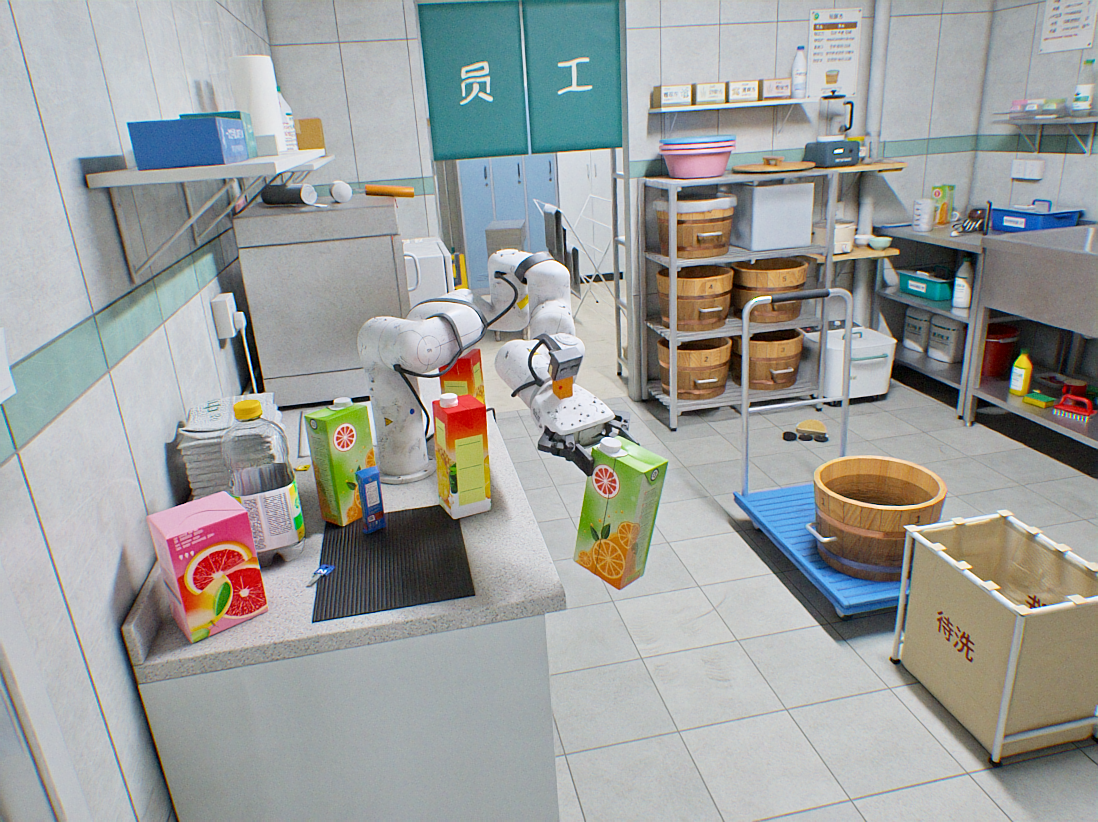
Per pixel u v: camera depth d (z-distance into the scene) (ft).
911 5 12.714
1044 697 5.915
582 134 12.534
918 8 12.753
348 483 4.376
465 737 3.822
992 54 13.145
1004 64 12.924
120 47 4.328
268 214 5.850
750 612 7.988
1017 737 5.912
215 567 3.438
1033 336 13.048
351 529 4.365
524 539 4.154
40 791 2.550
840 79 12.875
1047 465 10.688
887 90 13.111
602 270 24.428
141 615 3.396
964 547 6.806
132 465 3.698
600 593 8.477
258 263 5.935
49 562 2.777
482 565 3.934
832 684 6.922
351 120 11.632
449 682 3.695
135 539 3.616
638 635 7.749
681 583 8.560
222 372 5.728
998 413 12.530
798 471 11.000
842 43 12.683
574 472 11.438
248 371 6.665
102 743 3.009
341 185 6.390
